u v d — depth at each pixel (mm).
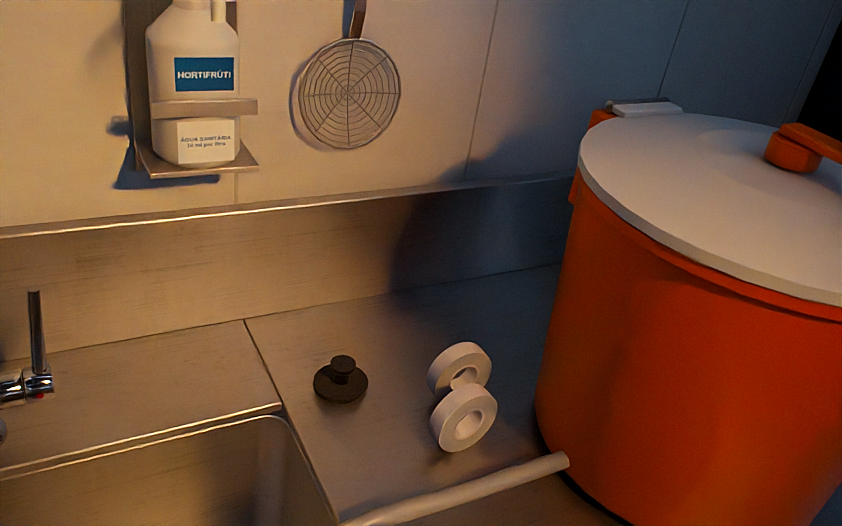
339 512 664
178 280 810
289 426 761
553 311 738
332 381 790
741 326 540
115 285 778
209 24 634
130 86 693
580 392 676
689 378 582
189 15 628
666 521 663
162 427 721
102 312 788
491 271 1039
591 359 652
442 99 870
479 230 985
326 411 769
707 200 569
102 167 727
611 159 633
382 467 715
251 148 789
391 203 890
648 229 552
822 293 500
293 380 802
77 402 733
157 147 680
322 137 822
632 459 650
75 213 739
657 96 1038
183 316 838
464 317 947
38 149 691
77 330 786
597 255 621
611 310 616
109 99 697
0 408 658
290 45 749
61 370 768
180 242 786
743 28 1045
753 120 1166
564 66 930
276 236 838
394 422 769
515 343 915
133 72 687
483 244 1003
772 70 1123
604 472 679
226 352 826
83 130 701
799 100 1193
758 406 570
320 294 914
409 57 820
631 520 681
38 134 684
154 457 729
